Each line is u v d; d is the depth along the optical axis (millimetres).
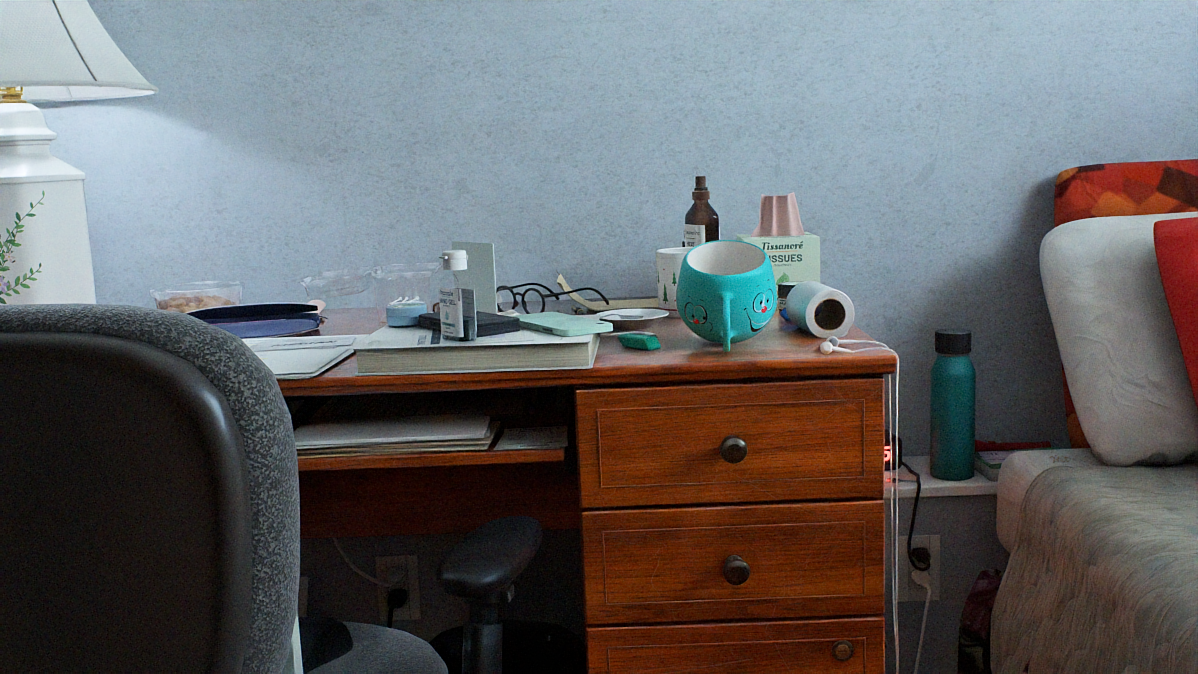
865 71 2023
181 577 931
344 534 1889
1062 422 2120
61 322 919
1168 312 1781
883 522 1413
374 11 2011
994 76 2023
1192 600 1261
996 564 1987
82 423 910
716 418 1393
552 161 2050
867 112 2034
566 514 1882
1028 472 1778
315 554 1991
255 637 958
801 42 2015
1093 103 2029
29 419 912
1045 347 2098
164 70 2029
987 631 1787
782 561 1421
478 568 1225
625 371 1375
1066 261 1866
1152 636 1292
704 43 2017
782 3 2005
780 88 2028
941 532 1979
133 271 2085
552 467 1869
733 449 1364
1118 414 1732
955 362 1938
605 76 2026
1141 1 2001
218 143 2048
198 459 922
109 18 2015
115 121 2043
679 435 1397
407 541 1986
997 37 2012
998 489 1888
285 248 2077
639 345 1471
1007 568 1754
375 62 2025
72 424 910
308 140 2047
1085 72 2021
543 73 2026
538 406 1664
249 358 954
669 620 1434
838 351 1392
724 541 1418
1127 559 1404
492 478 1873
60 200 1801
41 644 929
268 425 952
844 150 2044
